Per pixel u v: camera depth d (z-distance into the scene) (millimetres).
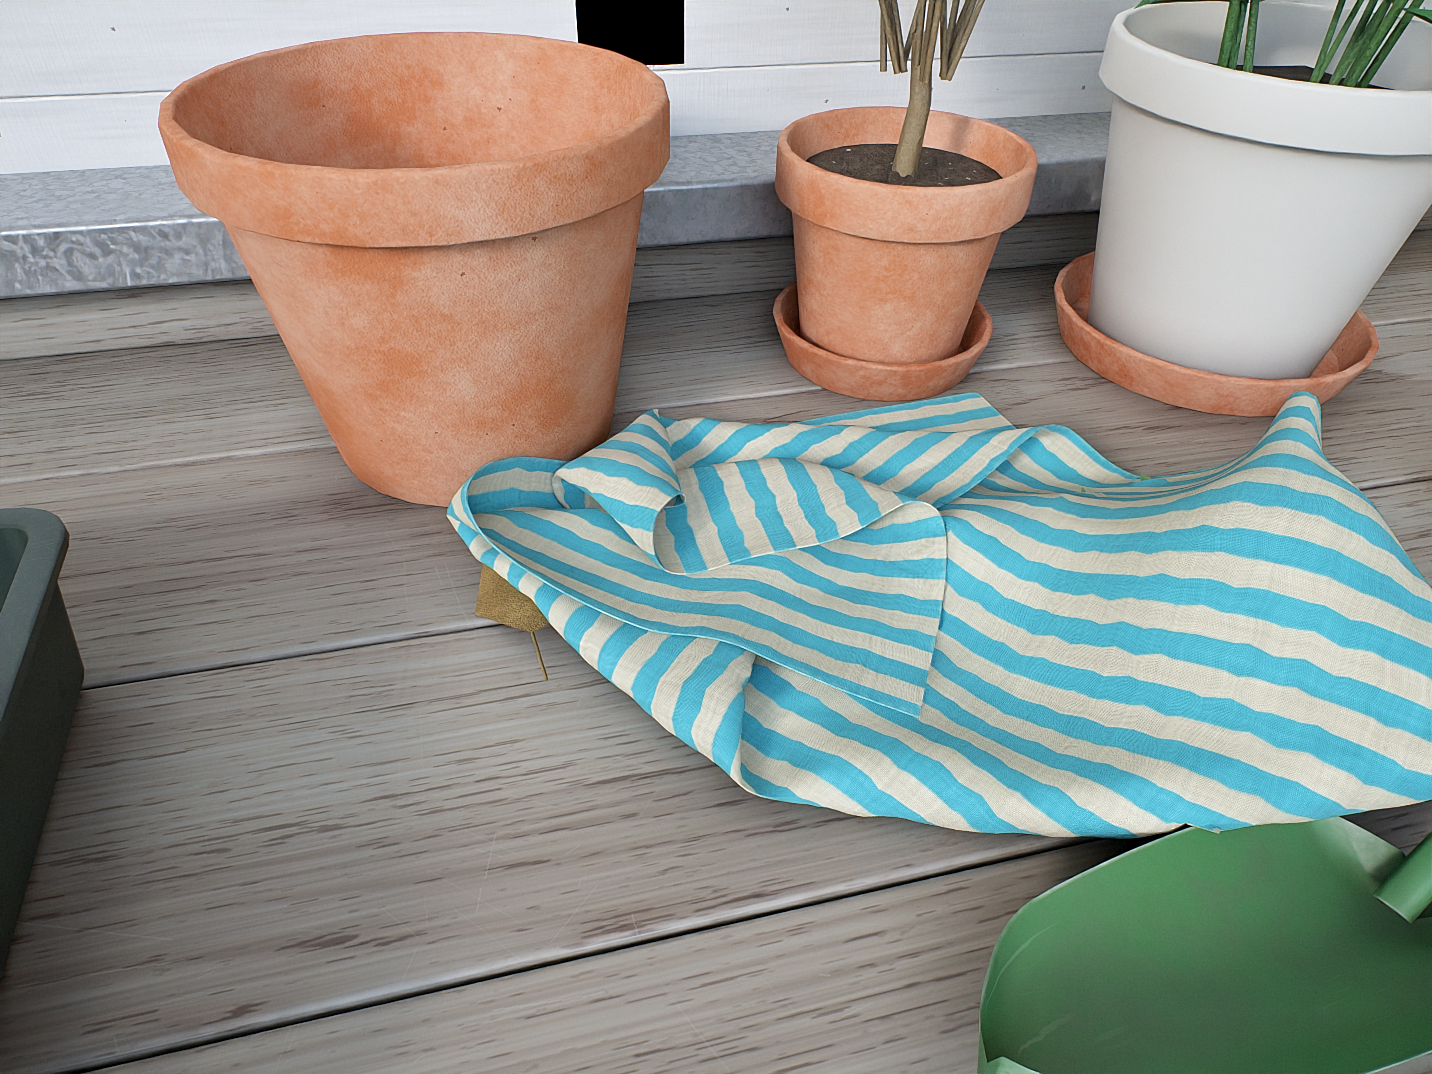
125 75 423
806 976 233
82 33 409
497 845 258
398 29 437
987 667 308
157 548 347
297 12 424
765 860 256
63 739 271
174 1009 223
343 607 326
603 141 288
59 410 413
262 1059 216
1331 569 260
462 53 386
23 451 390
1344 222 375
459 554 348
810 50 487
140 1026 220
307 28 428
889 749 268
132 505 365
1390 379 461
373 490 376
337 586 334
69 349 447
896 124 446
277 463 388
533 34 452
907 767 263
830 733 277
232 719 288
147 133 438
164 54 421
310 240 276
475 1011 225
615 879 251
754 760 277
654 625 301
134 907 242
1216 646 268
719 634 295
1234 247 392
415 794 270
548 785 273
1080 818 254
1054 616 308
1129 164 412
